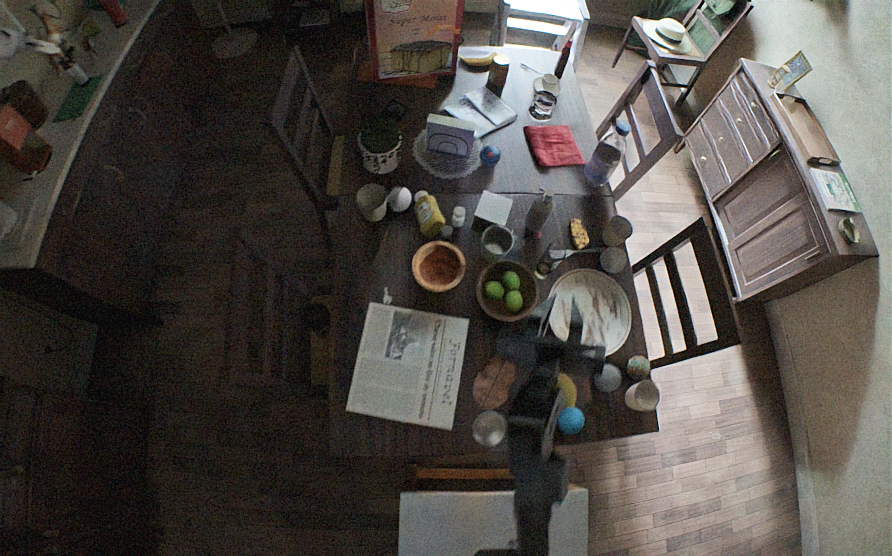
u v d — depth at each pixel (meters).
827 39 1.279
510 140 1.268
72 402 1.088
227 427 1.595
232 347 0.843
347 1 2.567
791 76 1.441
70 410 1.072
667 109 1.177
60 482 0.964
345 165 1.203
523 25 1.871
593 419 0.959
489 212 1.061
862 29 1.081
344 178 1.185
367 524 1.488
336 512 1.499
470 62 1.377
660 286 1.937
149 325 1.736
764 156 1.530
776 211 1.497
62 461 0.994
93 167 1.221
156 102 1.596
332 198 1.513
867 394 1.226
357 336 1.014
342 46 2.491
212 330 1.749
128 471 1.345
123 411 1.371
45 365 1.338
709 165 1.949
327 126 1.569
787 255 1.448
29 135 0.986
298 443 1.594
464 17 2.672
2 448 0.761
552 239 1.141
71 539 0.946
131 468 1.363
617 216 1.079
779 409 1.708
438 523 0.848
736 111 1.674
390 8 1.062
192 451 1.542
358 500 1.523
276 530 1.451
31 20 1.092
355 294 1.054
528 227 1.140
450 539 0.835
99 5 1.303
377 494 1.537
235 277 0.895
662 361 1.195
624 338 1.021
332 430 0.925
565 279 1.078
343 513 1.499
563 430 0.907
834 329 1.441
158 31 1.514
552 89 1.368
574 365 0.502
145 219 1.591
